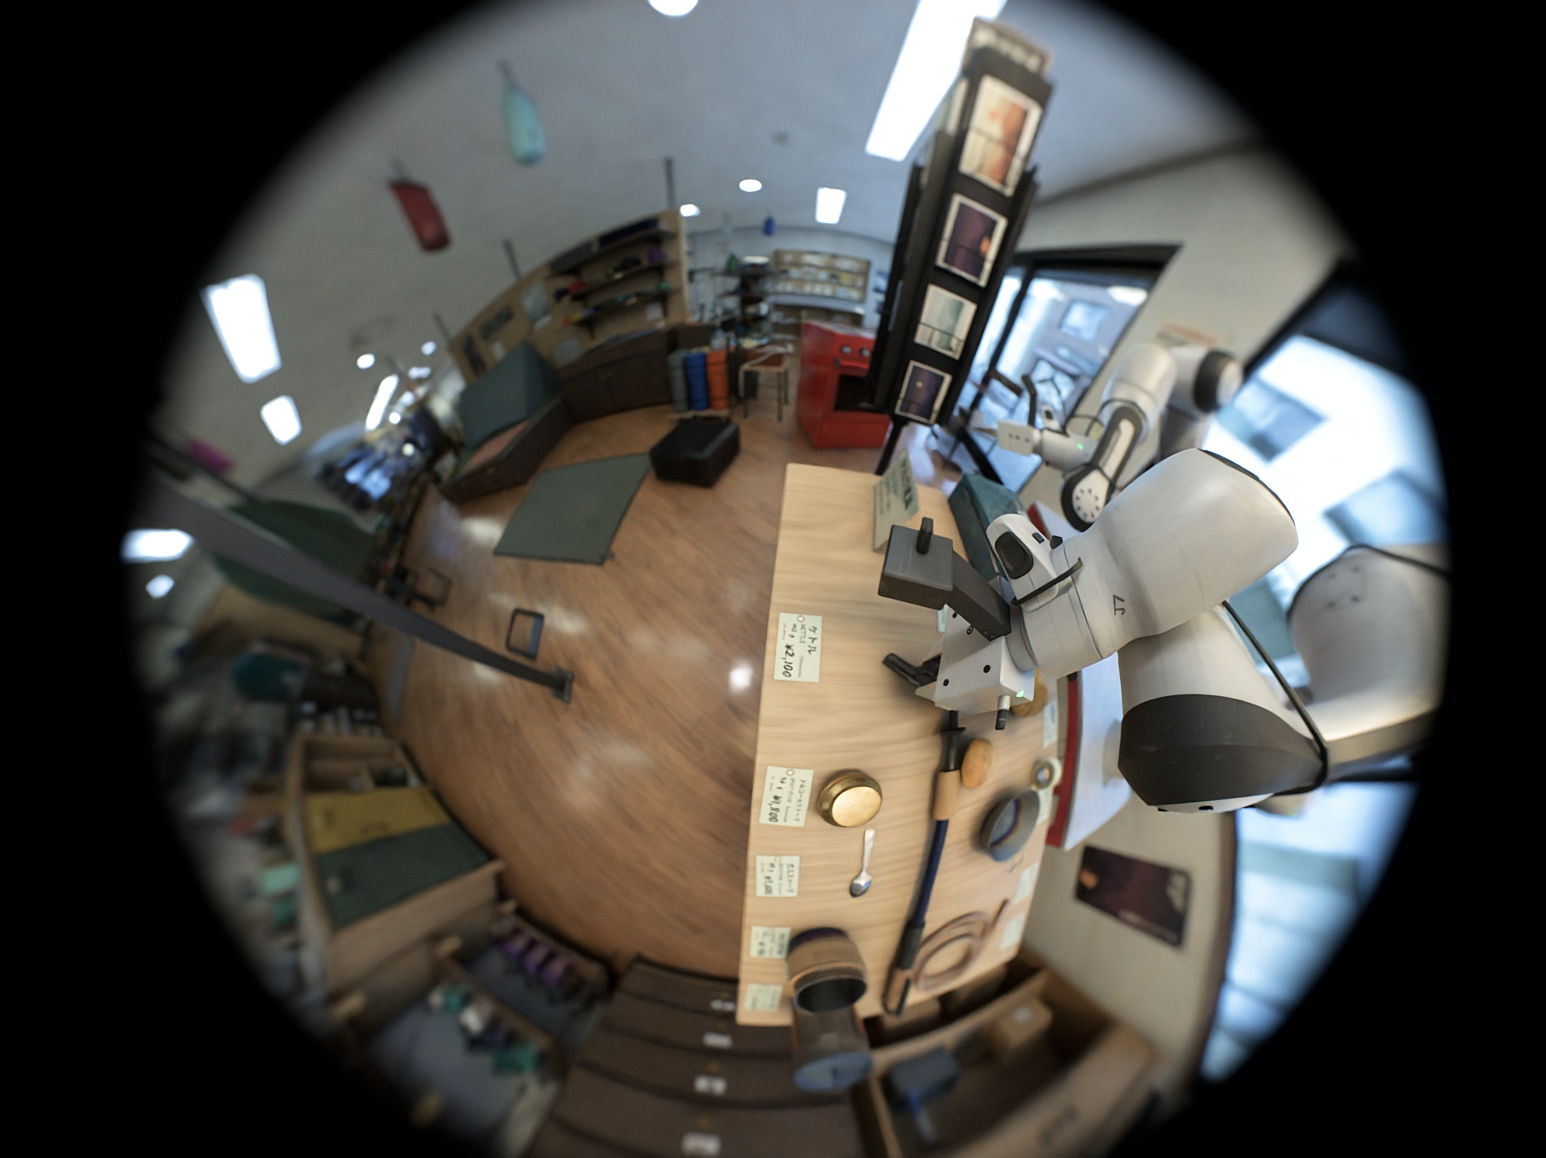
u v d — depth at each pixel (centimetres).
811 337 108.8
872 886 15.6
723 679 96.4
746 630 105.8
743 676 97.5
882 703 28.7
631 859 51.0
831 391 121.1
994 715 27.2
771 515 132.3
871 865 17.7
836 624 33.0
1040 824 15.4
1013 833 15.3
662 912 36.6
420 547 107.8
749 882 16.2
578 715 80.9
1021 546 12.1
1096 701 24.7
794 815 21.8
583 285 65.7
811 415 150.0
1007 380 95.2
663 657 98.1
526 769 59.2
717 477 139.9
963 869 14.7
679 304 123.3
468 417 103.0
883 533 36.6
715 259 172.3
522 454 130.9
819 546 38.0
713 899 46.2
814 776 24.5
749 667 99.3
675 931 30.8
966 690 15.8
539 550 116.2
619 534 123.5
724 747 84.4
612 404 176.8
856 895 14.7
